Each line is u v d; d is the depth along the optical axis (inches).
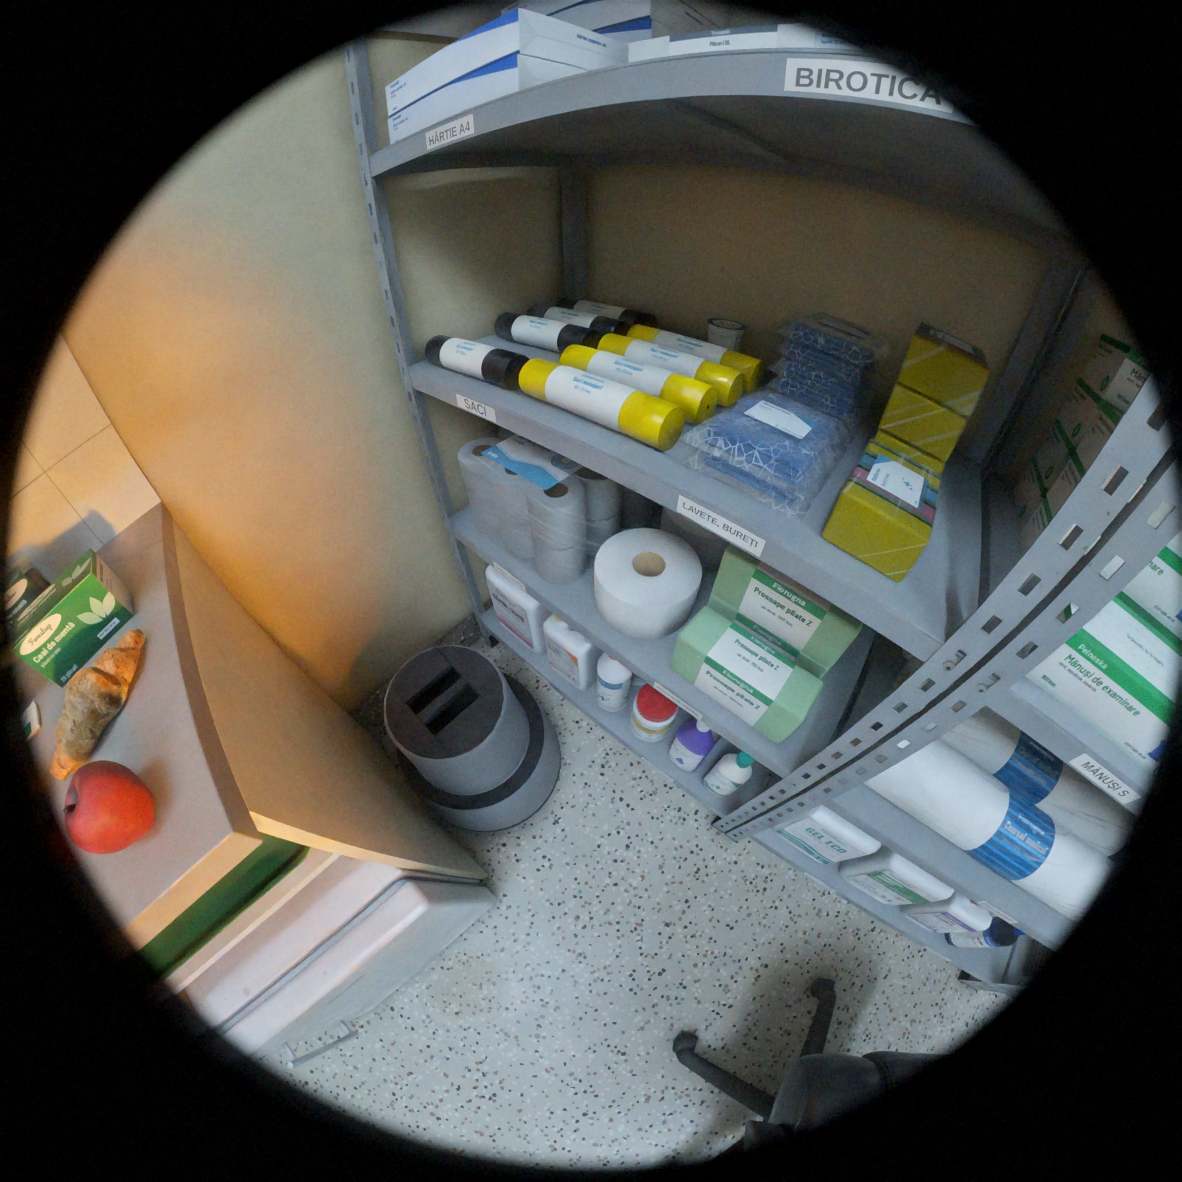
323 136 13.11
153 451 15.96
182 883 6.31
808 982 26.25
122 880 5.62
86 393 11.06
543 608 40.80
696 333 30.31
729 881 34.22
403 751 28.43
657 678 27.46
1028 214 9.18
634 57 9.68
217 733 10.41
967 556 14.25
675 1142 16.60
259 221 13.96
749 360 21.43
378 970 17.77
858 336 17.36
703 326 29.49
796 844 30.91
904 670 24.89
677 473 17.10
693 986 27.38
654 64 6.26
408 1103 18.05
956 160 7.53
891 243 16.69
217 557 22.58
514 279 29.96
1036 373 14.17
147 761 8.14
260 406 20.58
